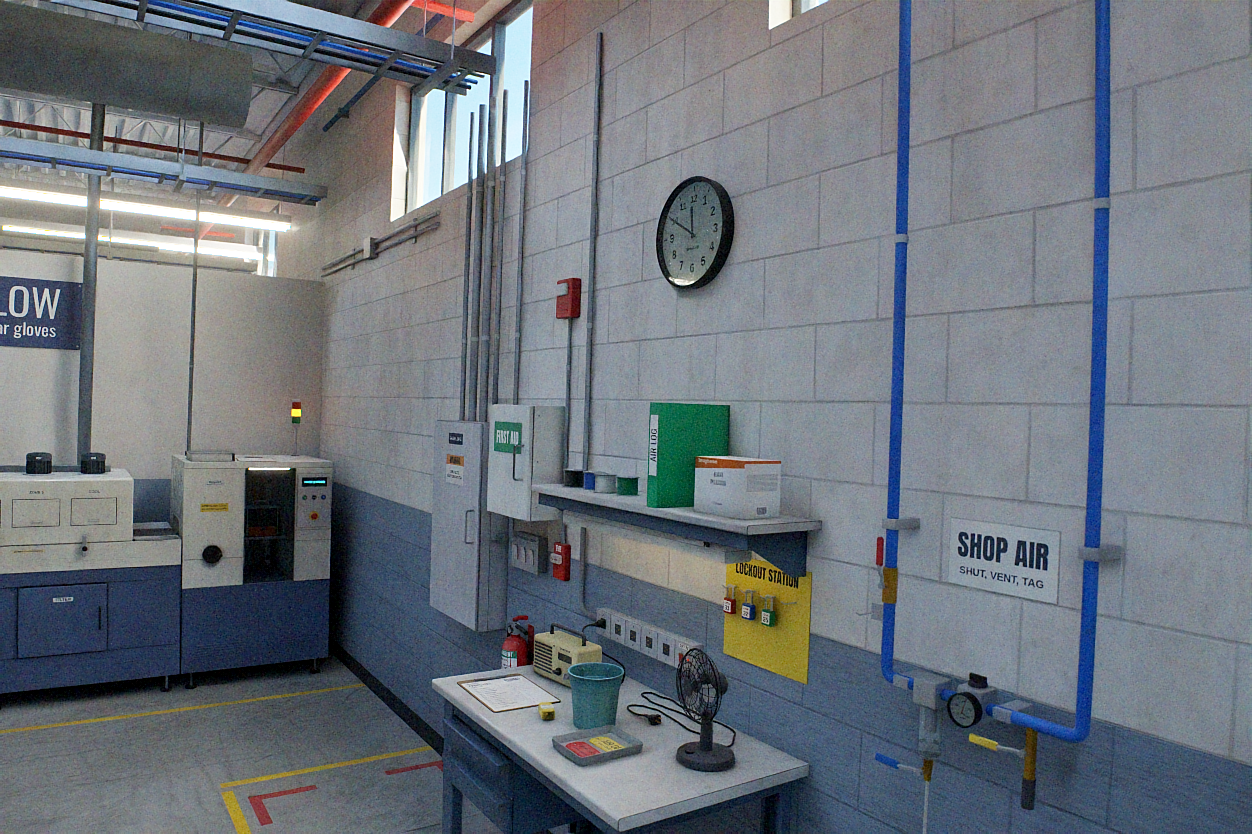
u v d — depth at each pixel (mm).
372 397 5366
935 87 1948
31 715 4531
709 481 2286
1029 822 1707
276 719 4693
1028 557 1731
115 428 5653
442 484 3974
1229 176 1433
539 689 2729
